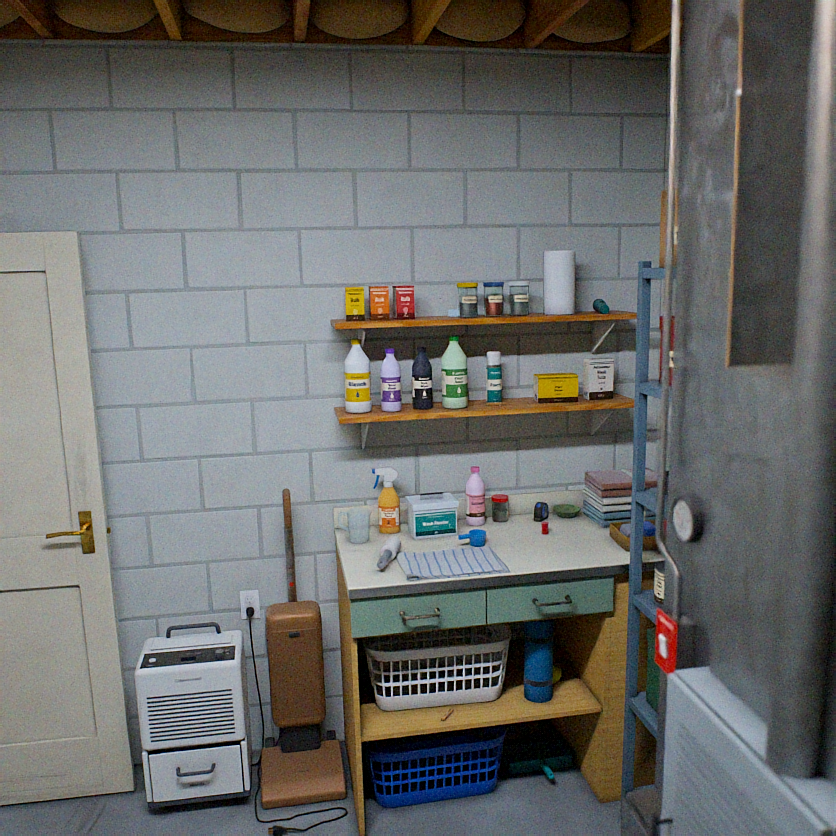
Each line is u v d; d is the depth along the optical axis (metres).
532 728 3.201
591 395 2.914
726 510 1.486
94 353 2.717
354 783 2.696
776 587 1.342
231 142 2.671
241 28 2.529
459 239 2.868
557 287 2.786
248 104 2.659
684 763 1.531
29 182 2.584
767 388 1.338
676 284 1.666
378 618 2.441
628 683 2.557
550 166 2.878
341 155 2.743
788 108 1.420
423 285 2.875
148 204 2.660
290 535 2.868
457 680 2.865
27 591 2.661
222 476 2.870
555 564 2.552
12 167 2.565
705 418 1.581
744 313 1.477
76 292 2.506
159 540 2.873
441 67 2.747
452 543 2.772
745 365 1.497
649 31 2.703
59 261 2.481
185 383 2.789
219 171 2.683
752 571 1.410
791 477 1.176
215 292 2.752
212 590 2.941
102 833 2.631
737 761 1.342
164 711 2.626
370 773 2.752
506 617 2.517
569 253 2.768
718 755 1.403
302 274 2.794
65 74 2.544
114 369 2.737
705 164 1.526
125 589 2.882
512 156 2.847
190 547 2.898
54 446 2.593
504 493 3.076
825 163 1.073
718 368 1.523
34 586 2.649
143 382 2.762
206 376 2.797
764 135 1.421
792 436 1.170
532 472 3.080
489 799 2.773
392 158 2.776
